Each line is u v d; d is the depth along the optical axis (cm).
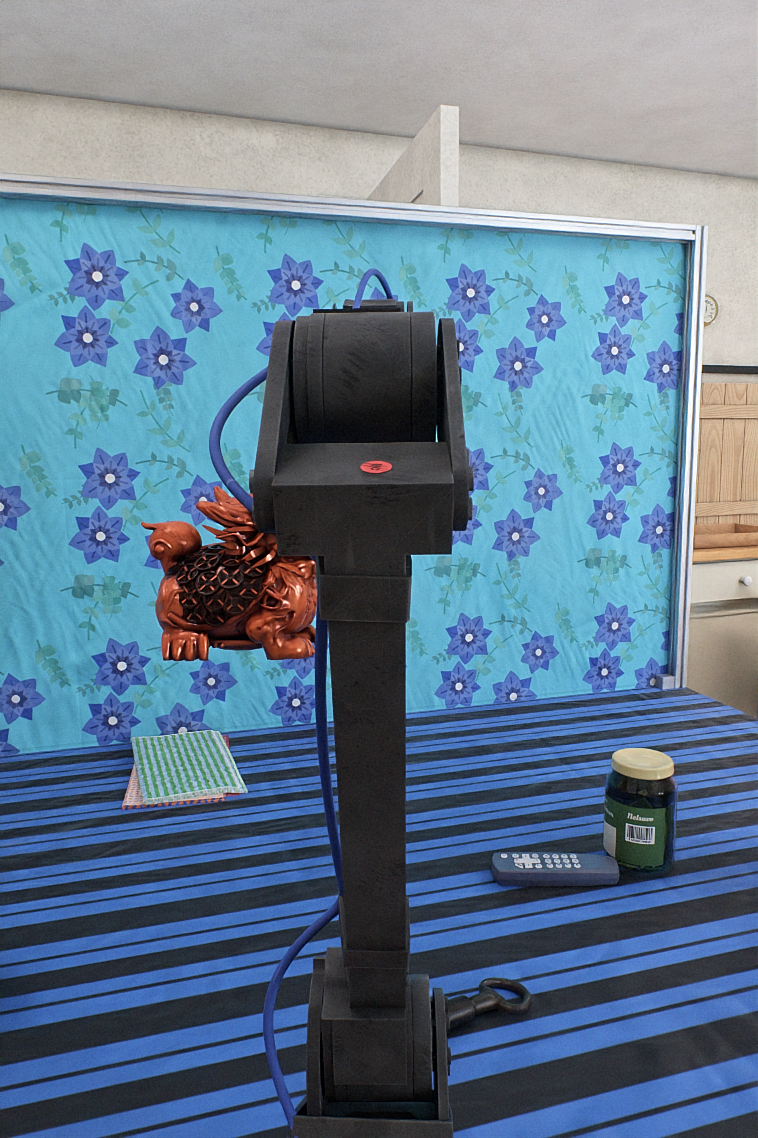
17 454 132.6
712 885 95.0
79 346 132.8
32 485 133.9
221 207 133.2
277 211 135.7
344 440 36.0
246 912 90.6
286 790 123.0
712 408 293.4
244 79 206.7
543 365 156.2
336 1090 46.3
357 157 242.7
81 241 130.7
